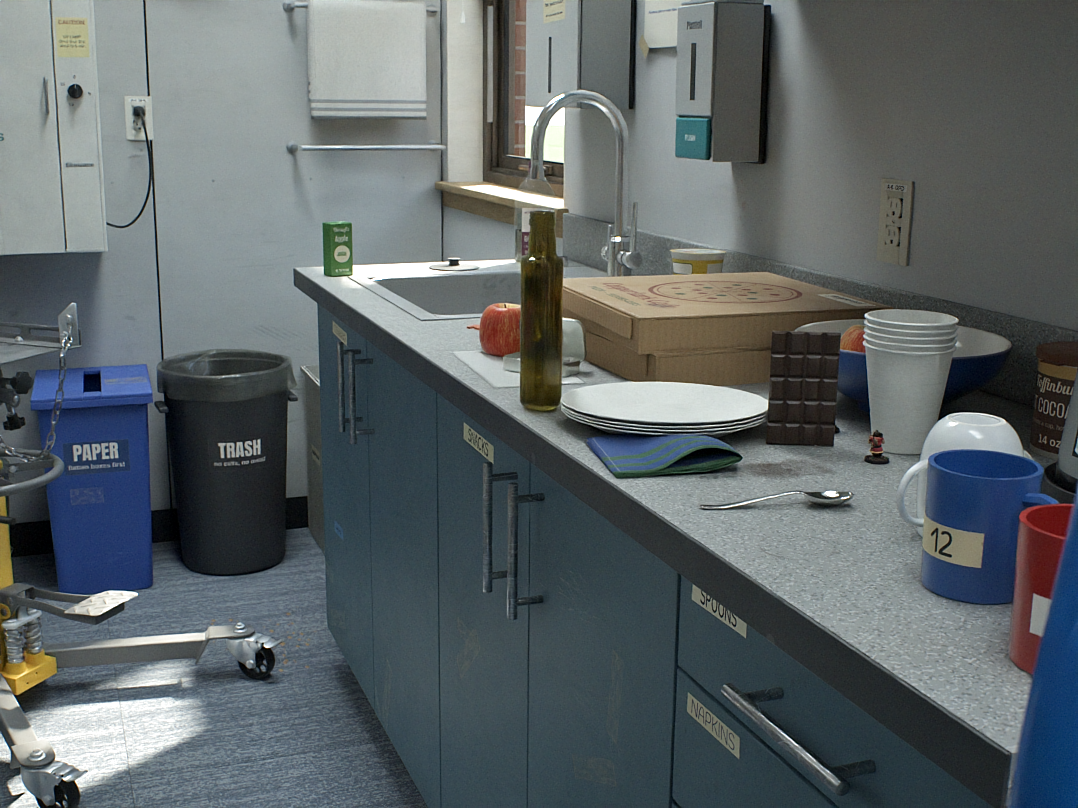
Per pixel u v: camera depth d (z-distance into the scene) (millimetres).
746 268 2159
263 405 3423
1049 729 310
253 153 3610
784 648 945
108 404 3242
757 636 1079
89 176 3261
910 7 1735
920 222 1752
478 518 1786
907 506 1164
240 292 3683
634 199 2597
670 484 1224
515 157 3637
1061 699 308
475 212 3521
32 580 3454
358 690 2843
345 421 2409
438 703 2060
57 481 3261
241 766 2511
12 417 2720
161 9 3441
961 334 1584
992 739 738
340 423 2407
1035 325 1530
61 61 3178
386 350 2008
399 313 2164
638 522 1171
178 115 3517
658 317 1598
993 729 750
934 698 789
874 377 1330
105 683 2856
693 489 1209
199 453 3407
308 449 3781
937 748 782
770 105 2089
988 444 1033
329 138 3675
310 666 2960
